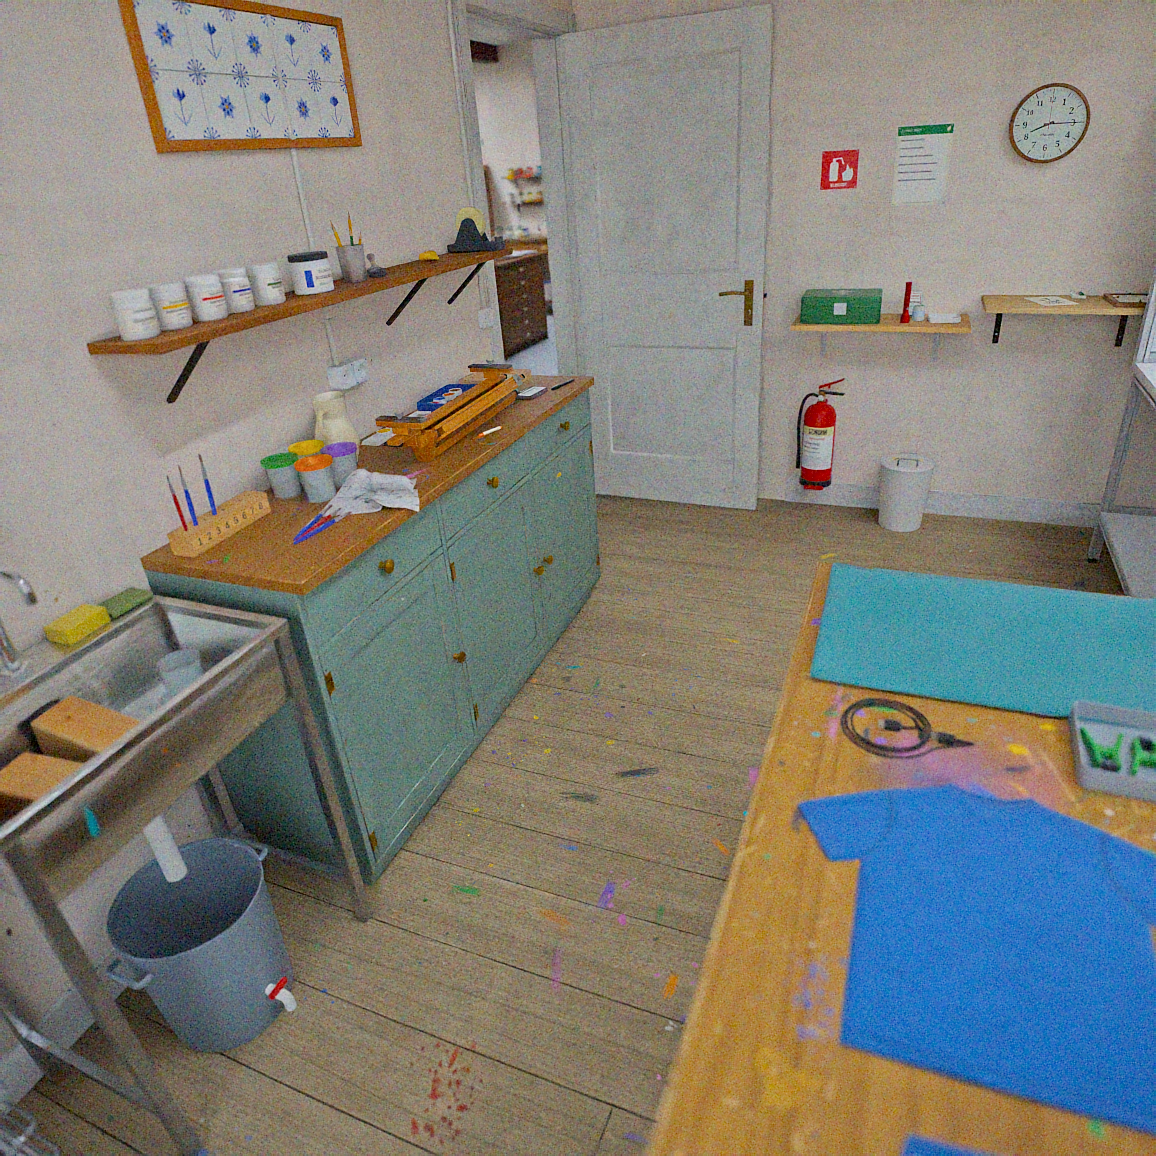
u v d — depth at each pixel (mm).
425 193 2465
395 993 1690
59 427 1467
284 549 1646
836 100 3053
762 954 908
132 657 1551
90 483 1542
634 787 2206
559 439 2618
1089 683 1286
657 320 3586
